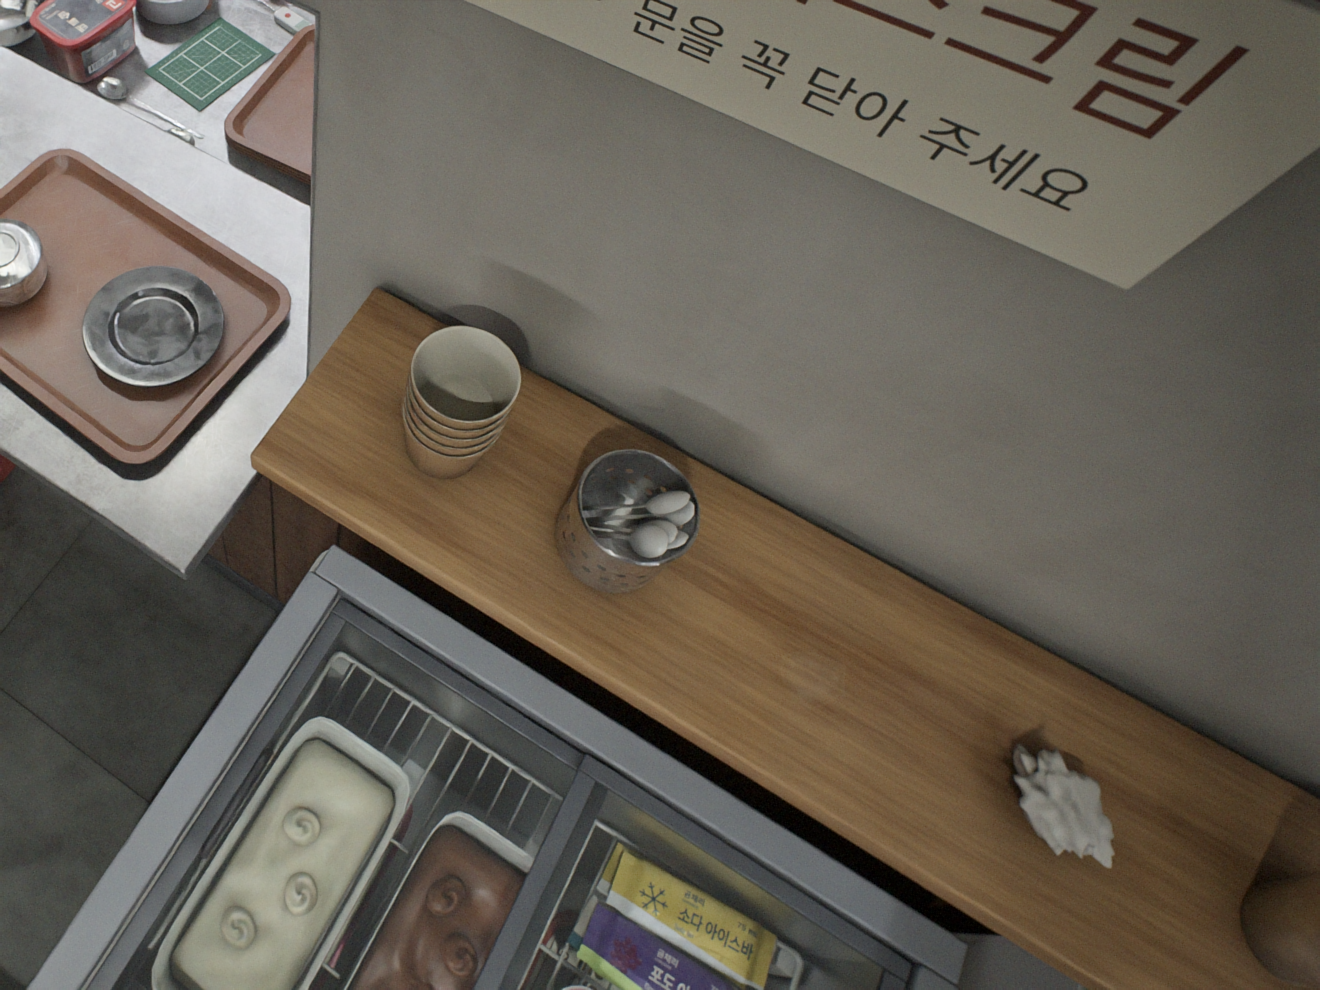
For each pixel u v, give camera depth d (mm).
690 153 537
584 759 1063
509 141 612
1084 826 569
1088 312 470
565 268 673
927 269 504
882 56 416
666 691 647
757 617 672
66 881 1750
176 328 1157
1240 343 438
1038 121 398
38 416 1111
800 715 639
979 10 380
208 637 1973
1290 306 413
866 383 589
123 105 1558
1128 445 513
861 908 985
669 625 669
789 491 714
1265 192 386
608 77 531
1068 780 585
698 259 594
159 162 1302
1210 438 482
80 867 1762
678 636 665
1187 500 518
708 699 644
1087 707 641
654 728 1254
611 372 732
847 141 455
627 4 469
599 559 641
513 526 705
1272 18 328
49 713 1897
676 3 453
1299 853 597
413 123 651
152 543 1036
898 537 681
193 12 1641
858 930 980
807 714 639
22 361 1145
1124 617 611
